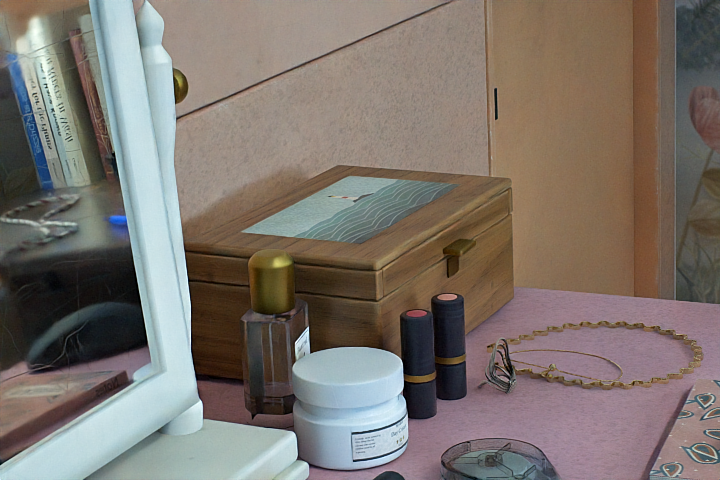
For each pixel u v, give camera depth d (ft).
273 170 4.518
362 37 4.965
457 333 3.718
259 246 3.797
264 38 4.425
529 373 3.877
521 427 3.597
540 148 6.737
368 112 5.025
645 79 7.810
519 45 6.440
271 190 4.516
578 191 7.210
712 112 8.059
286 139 4.572
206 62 4.170
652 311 4.243
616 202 7.720
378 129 5.097
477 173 5.851
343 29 4.839
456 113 5.641
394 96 5.184
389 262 3.710
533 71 6.601
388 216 3.973
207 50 4.170
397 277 3.746
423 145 5.412
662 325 4.145
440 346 3.726
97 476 3.215
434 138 5.488
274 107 4.498
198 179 4.172
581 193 7.249
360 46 4.944
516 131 6.477
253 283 3.619
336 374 3.427
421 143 5.396
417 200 4.092
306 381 3.408
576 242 7.235
